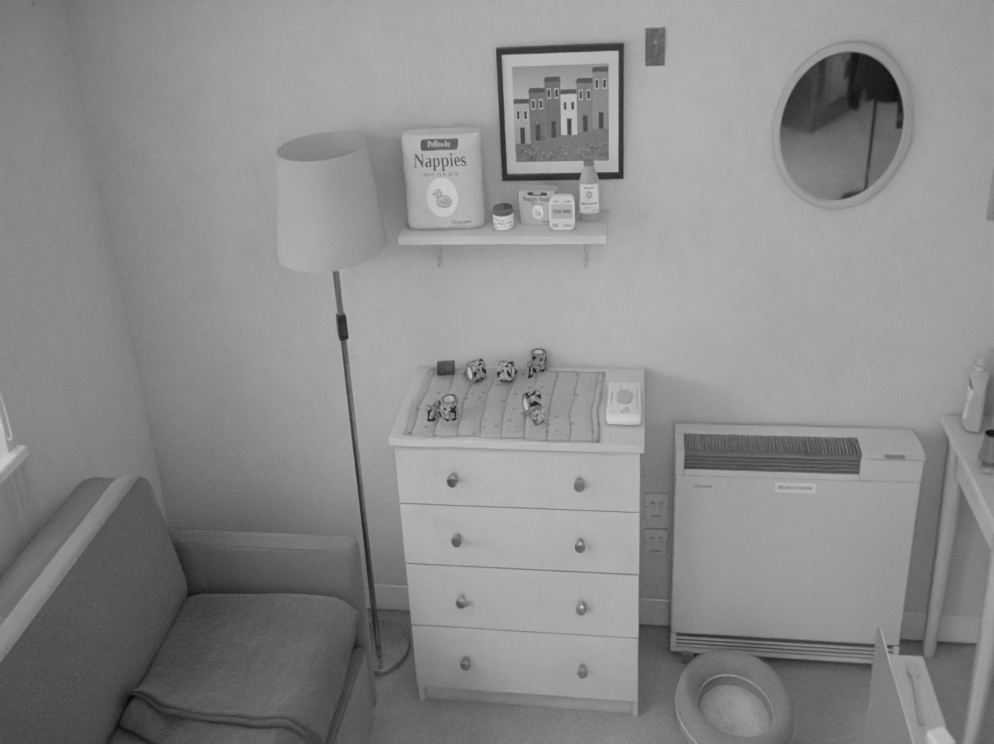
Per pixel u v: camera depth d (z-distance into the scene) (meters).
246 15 2.846
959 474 2.898
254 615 2.821
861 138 2.689
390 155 2.937
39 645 2.282
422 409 2.919
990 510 2.551
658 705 3.114
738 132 2.753
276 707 2.517
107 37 2.937
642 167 2.833
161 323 3.282
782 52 2.656
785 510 2.993
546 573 2.903
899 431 2.974
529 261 2.995
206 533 2.948
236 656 2.705
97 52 2.959
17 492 2.719
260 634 2.773
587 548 2.847
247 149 3.001
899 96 2.630
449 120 2.869
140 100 2.996
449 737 3.060
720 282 2.926
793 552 3.043
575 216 2.862
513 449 2.748
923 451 2.868
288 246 2.730
